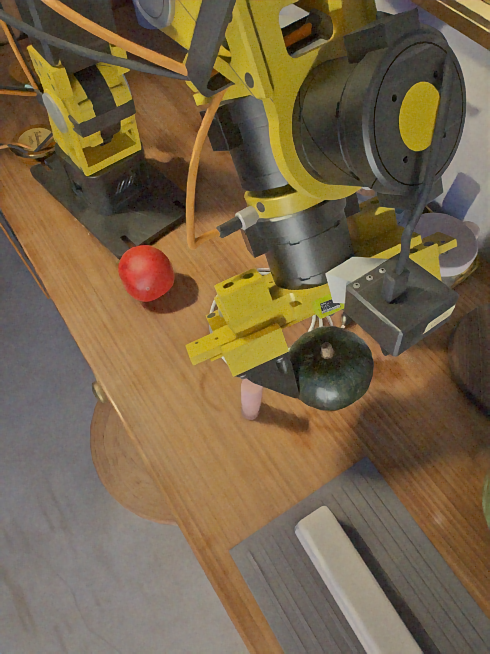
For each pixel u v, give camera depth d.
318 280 0.295
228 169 0.663
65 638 1.023
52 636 1.024
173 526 1.135
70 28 0.417
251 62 0.198
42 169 0.645
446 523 0.437
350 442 0.473
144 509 0.732
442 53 0.189
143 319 0.542
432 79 0.190
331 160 0.208
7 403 1.285
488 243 0.578
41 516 1.144
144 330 0.535
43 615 1.043
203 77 0.215
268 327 0.317
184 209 0.622
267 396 0.497
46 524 1.135
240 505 0.443
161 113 0.722
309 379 0.365
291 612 0.398
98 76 0.471
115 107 0.488
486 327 0.521
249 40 0.194
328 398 0.363
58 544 1.114
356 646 0.387
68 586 1.071
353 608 0.365
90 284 0.565
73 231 0.606
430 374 0.511
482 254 0.594
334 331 0.382
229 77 0.215
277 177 0.263
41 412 1.274
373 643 0.354
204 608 1.052
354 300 0.254
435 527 0.435
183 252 0.590
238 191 0.643
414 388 0.502
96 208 0.597
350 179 0.212
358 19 0.221
